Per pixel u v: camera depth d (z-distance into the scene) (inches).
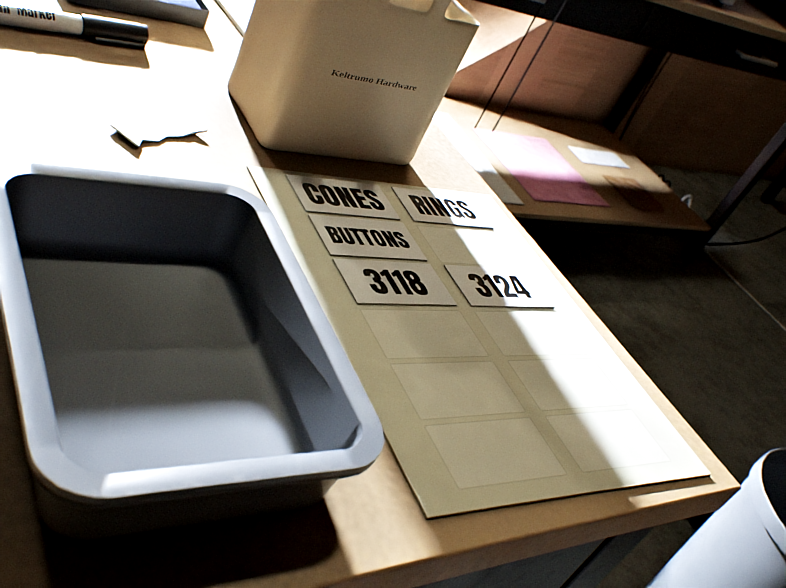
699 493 19.52
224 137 22.82
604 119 135.06
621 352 22.93
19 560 11.80
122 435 13.84
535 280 23.85
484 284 22.40
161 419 14.41
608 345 22.77
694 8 84.89
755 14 95.76
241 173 21.79
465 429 17.64
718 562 55.61
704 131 149.75
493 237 24.78
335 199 22.53
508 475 17.12
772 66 95.81
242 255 17.80
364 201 23.10
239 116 24.07
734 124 152.36
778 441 94.74
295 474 12.56
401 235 22.54
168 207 17.08
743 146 158.78
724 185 157.58
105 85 22.28
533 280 23.69
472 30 23.55
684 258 122.86
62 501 11.08
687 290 115.49
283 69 22.14
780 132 111.51
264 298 16.91
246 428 15.04
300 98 22.55
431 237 23.24
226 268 18.14
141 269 17.11
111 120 21.13
